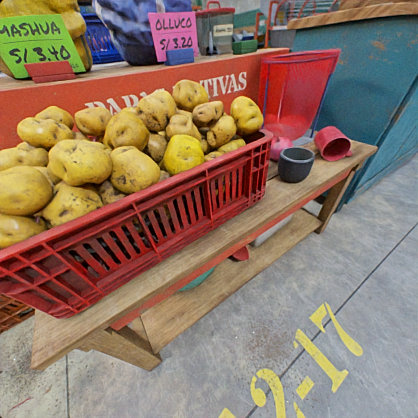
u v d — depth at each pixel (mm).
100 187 303
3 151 287
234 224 438
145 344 529
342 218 1019
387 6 588
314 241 925
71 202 236
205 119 366
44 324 307
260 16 4189
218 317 705
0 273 212
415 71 611
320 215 890
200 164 319
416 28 573
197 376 586
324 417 510
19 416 556
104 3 557
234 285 699
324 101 852
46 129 312
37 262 234
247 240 501
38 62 445
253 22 4372
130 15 552
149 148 348
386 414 506
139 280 351
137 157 266
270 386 557
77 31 500
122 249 409
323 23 729
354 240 910
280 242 826
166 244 361
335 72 775
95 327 298
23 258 214
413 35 584
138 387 580
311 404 528
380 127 734
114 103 515
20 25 404
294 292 751
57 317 299
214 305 652
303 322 671
